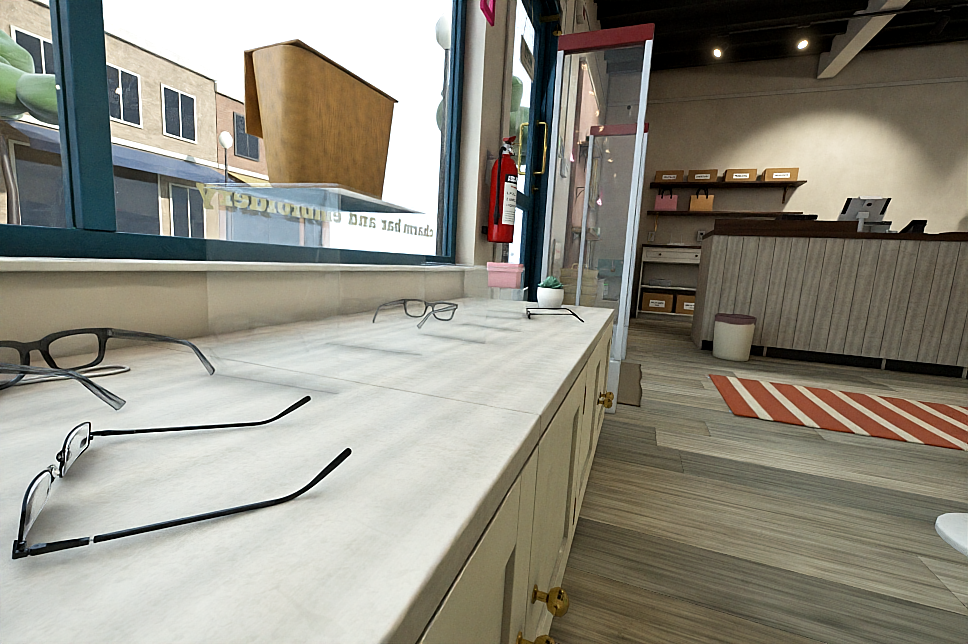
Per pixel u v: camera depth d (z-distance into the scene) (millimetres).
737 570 851
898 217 4497
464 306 1277
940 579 857
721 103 4946
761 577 835
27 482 237
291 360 534
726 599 774
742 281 3136
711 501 1104
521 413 389
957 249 2698
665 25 4138
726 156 4986
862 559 906
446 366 546
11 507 214
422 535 210
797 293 3024
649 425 1624
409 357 584
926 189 4394
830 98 4589
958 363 2757
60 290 487
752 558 890
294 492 235
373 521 219
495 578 291
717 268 3184
